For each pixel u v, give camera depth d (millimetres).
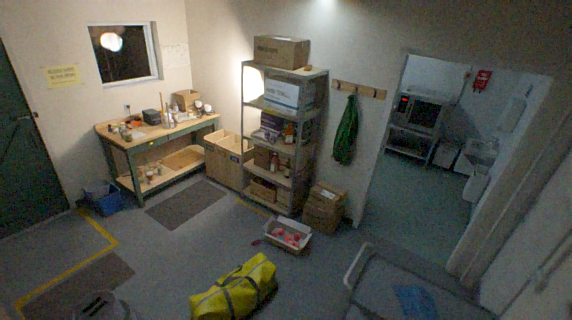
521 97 3456
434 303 1627
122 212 3311
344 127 2760
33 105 2653
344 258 2943
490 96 4364
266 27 3012
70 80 2832
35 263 2627
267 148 3084
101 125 3217
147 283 2529
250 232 3175
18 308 2254
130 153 3026
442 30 2129
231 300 2151
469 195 3482
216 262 2783
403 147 4954
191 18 3606
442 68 4590
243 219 3354
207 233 3115
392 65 2428
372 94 2607
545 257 1386
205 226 3207
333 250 3029
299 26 2788
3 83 2447
